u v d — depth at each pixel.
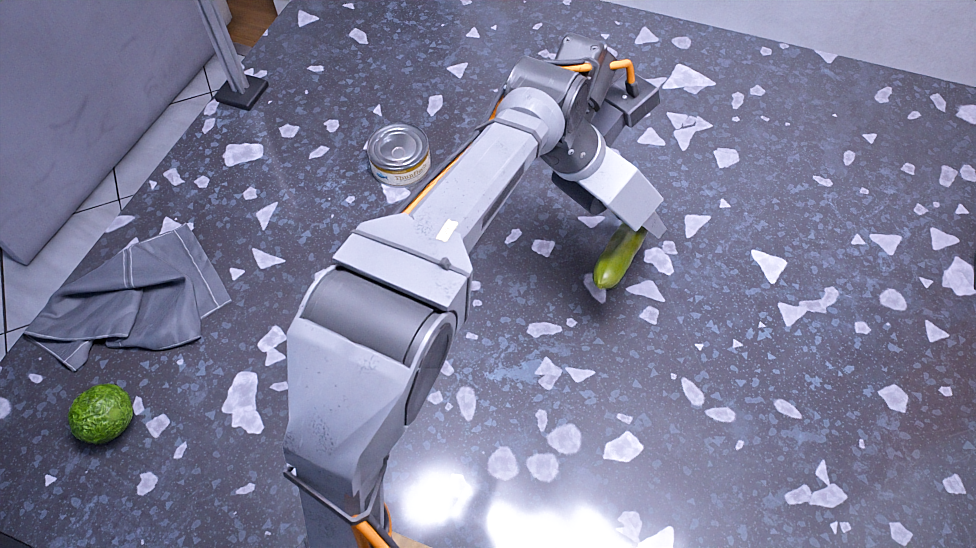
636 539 0.764
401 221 0.468
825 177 1.015
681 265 0.942
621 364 0.870
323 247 0.967
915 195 0.995
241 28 2.335
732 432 0.823
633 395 0.849
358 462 0.432
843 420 0.828
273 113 1.099
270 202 1.009
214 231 0.984
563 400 0.847
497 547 0.762
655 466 0.804
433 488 0.796
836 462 0.803
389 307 0.427
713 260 0.945
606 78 0.675
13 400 0.859
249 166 1.044
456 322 0.461
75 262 1.867
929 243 0.954
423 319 0.423
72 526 0.781
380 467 0.478
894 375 0.856
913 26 1.355
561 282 0.932
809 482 0.792
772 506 0.779
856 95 1.097
